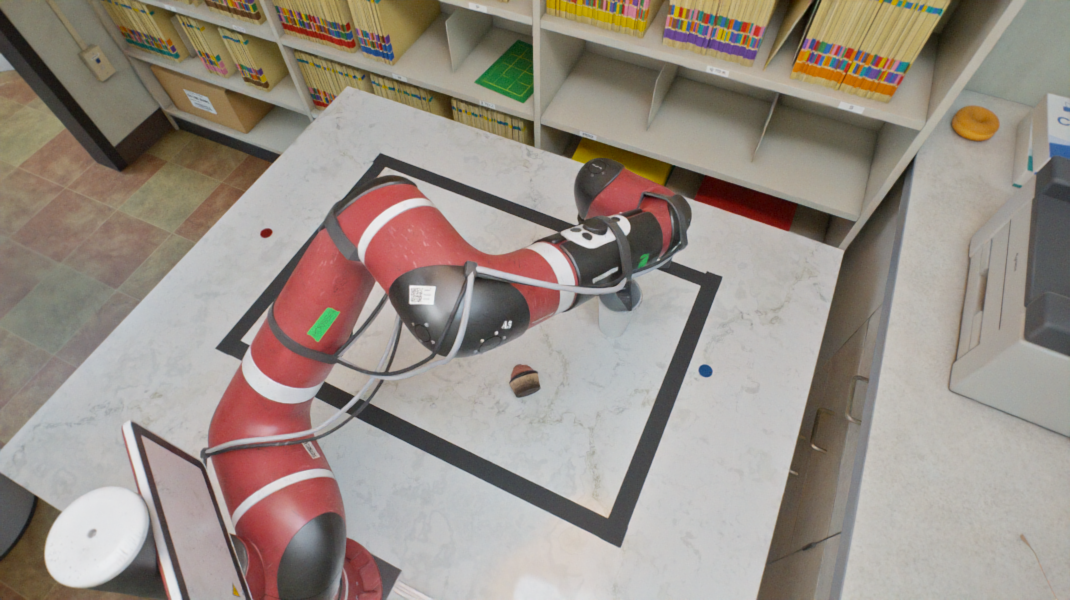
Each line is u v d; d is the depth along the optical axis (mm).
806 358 1270
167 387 1253
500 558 1069
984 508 926
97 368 1279
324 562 727
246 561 681
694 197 1900
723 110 1675
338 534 750
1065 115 1248
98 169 2582
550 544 1080
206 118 2554
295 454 772
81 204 2476
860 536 908
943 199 1260
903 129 1371
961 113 1345
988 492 939
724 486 1130
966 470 958
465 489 1134
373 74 1874
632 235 746
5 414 1987
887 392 1031
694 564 1059
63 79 2234
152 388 1252
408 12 1773
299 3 1752
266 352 730
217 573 609
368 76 1941
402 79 1787
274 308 722
